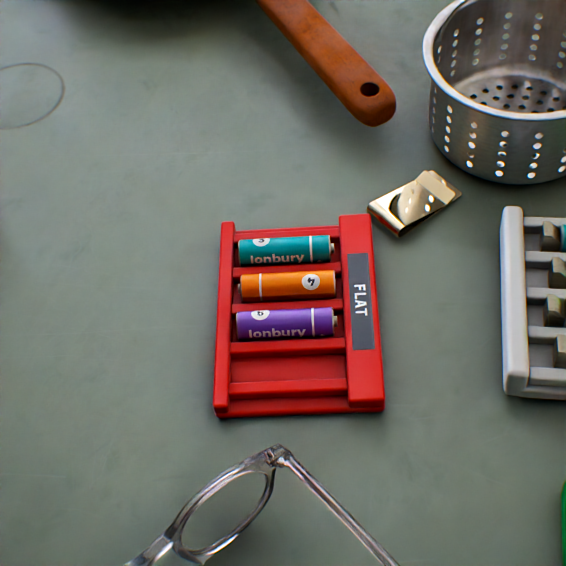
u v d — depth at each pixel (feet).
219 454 1.460
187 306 1.635
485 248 1.655
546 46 1.843
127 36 2.091
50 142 1.909
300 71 1.974
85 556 1.381
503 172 1.695
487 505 1.376
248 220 1.740
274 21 1.950
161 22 2.110
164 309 1.635
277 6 1.939
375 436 1.456
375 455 1.437
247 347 1.530
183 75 1.998
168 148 1.871
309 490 1.412
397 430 1.459
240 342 1.538
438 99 1.697
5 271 1.717
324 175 1.792
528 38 1.844
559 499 1.373
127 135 1.903
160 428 1.496
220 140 1.872
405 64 1.959
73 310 1.650
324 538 1.366
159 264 1.696
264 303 1.580
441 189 1.724
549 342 1.478
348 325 1.531
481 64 1.893
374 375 1.471
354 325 1.529
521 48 1.866
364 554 1.348
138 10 2.143
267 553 1.360
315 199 1.757
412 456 1.431
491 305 1.583
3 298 1.680
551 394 1.442
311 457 1.444
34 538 1.404
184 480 1.439
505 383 1.447
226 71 1.994
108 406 1.528
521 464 1.409
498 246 1.655
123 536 1.394
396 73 1.945
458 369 1.515
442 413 1.470
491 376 1.502
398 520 1.373
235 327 1.580
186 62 2.022
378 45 2.002
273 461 1.303
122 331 1.615
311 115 1.892
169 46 2.058
